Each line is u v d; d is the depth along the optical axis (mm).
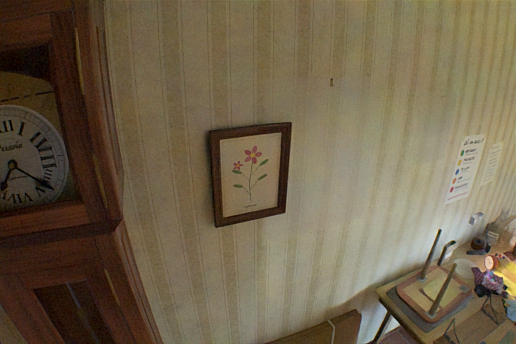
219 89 845
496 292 1446
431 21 1023
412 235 1555
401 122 1168
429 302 1394
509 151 1723
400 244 1539
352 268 1445
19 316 601
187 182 925
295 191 1098
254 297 1258
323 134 1043
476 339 1174
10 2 362
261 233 1120
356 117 1068
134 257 907
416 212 1476
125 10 662
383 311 1827
